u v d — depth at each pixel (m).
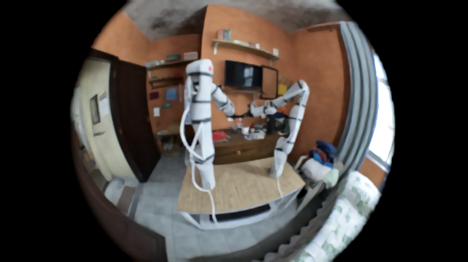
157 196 0.931
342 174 0.543
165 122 1.894
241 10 0.684
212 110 1.191
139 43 0.652
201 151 0.429
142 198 0.769
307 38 0.767
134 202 0.618
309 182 0.751
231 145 0.928
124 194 0.609
